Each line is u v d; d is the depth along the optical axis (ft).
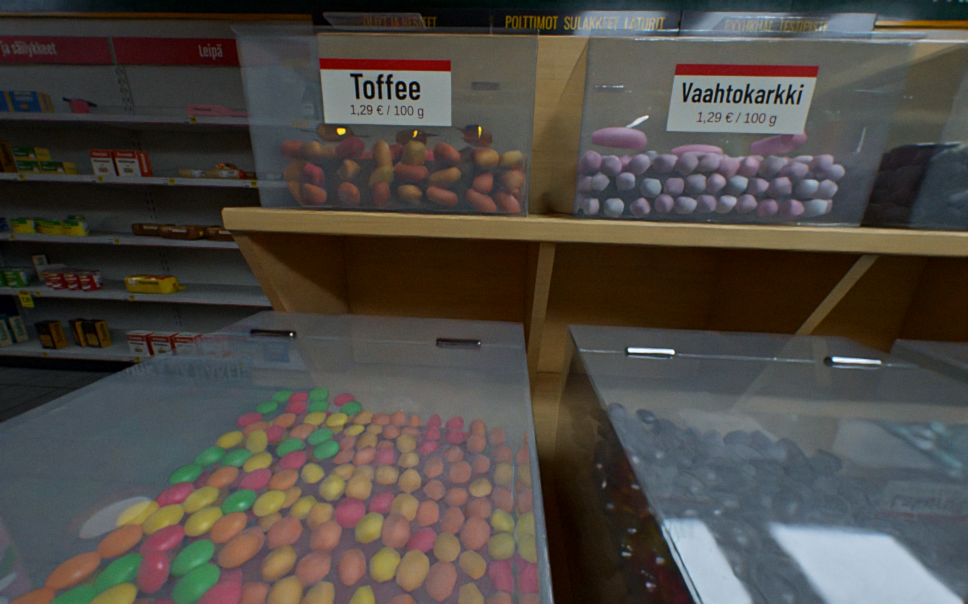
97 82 6.612
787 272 1.020
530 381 1.208
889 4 5.710
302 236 1.109
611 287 1.388
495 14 5.858
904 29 5.840
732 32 5.762
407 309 1.458
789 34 5.730
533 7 5.967
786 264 1.025
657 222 0.795
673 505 0.584
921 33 5.844
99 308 7.943
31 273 7.786
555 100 1.214
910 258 1.300
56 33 6.503
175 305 7.812
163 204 7.201
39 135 6.940
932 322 1.276
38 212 7.384
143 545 0.490
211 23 6.330
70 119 5.946
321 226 0.827
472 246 1.370
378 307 1.462
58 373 6.894
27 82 6.675
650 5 5.876
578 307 1.418
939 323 1.255
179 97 6.613
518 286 1.406
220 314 7.832
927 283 1.296
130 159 5.957
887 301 1.349
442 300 1.439
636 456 0.667
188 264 7.539
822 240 0.779
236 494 0.572
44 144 6.984
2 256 7.692
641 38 1.152
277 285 0.998
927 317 1.292
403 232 0.821
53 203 7.313
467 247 1.373
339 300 1.374
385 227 0.820
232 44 6.273
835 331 1.392
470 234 0.814
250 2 6.157
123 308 7.912
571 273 1.380
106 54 6.422
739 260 1.233
